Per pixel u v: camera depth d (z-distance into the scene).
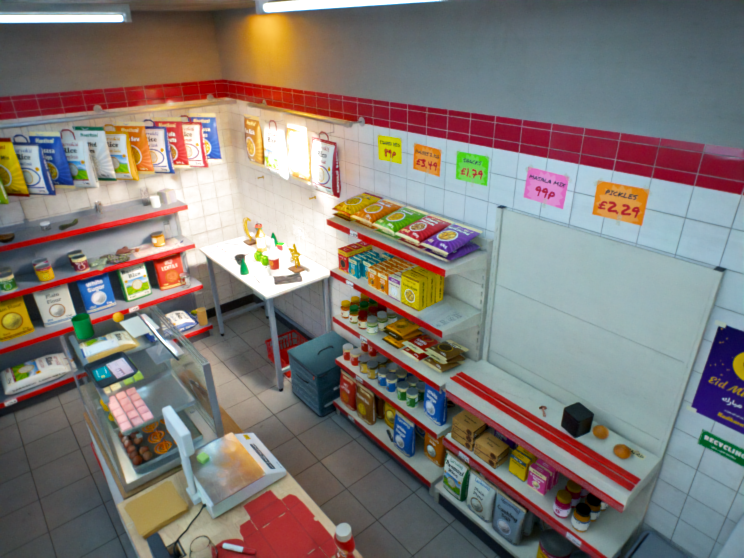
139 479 2.080
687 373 1.995
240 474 2.036
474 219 2.659
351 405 3.587
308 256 4.166
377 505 3.058
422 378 2.831
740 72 1.612
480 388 2.620
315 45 3.246
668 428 2.128
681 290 1.932
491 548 2.780
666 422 2.127
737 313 1.830
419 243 2.632
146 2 2.785
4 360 3.990
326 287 3.972
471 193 2.621
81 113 3.793
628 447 2.193
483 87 2.369
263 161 3.845
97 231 4.117
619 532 2.324
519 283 2.525
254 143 3.795
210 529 1.918
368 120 3.071
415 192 2.944
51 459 3.434
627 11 1.808
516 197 2.414
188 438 1.800
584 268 2.221
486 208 2.575
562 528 2.358
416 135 2.798
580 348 2.364
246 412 3.822
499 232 2.506
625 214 2.034
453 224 2.787
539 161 2.261
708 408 2.015
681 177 1.836
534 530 2.734
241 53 4.002
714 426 2.019
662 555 2.257
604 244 2.115
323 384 3.633
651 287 2.018
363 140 3.165
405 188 3.000
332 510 3.032
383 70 2.842
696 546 2.241
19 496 3.164
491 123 2.395
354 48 2.971
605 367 2.291
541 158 2.249
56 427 3.712
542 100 2.161
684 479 2.188
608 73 1.921
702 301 1.886
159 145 3.722
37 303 3.839
